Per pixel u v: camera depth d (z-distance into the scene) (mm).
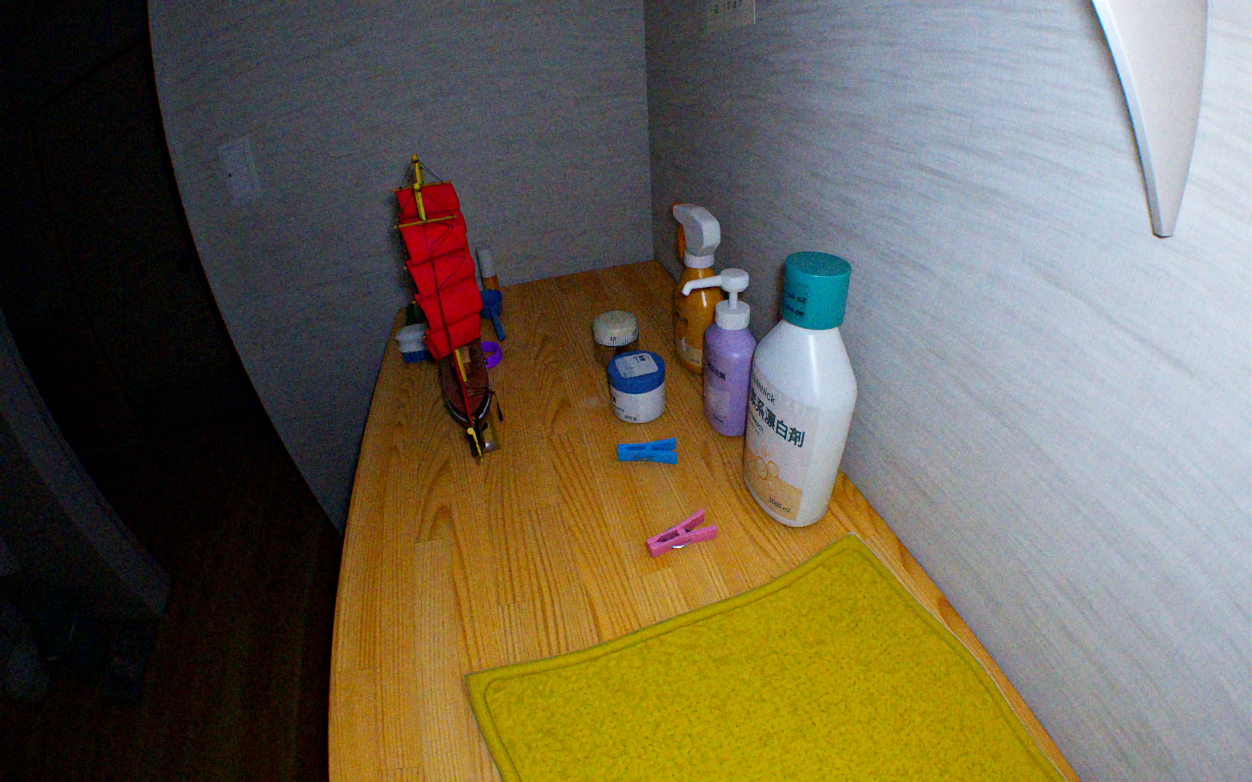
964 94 253
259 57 547
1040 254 236
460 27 658
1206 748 113
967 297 301
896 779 242
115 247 1325
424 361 701
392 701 298
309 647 1075
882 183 354
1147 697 168
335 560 1340
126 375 1609
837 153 396
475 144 777
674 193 811
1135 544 192
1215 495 142
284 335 817
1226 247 124
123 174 1203
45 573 741
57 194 1031
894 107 316
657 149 841
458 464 521
